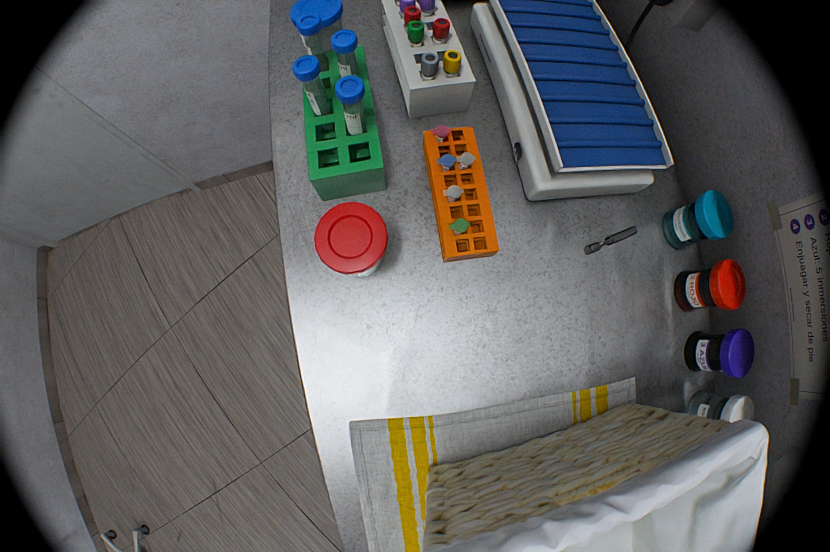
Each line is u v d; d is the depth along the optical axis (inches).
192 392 49.42
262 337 50.08
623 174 13.31
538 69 12.30
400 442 14.39
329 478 14.31
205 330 50.18
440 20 12.36
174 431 48.89
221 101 32.97
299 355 14.74
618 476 8.55
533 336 14.75
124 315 50.41
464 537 7.69
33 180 31.05
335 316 14.86
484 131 15.49
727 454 6.34
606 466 8.98
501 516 8.32
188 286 50.72
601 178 13.30
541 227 15.12
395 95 15.66
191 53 24.45
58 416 47.66
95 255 51.30
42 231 44.98
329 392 14.61
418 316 14.84
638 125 12.11
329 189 14.09
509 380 14.62
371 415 14.53
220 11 20.94
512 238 15.08
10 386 36.87
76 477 47.05
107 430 48.75
